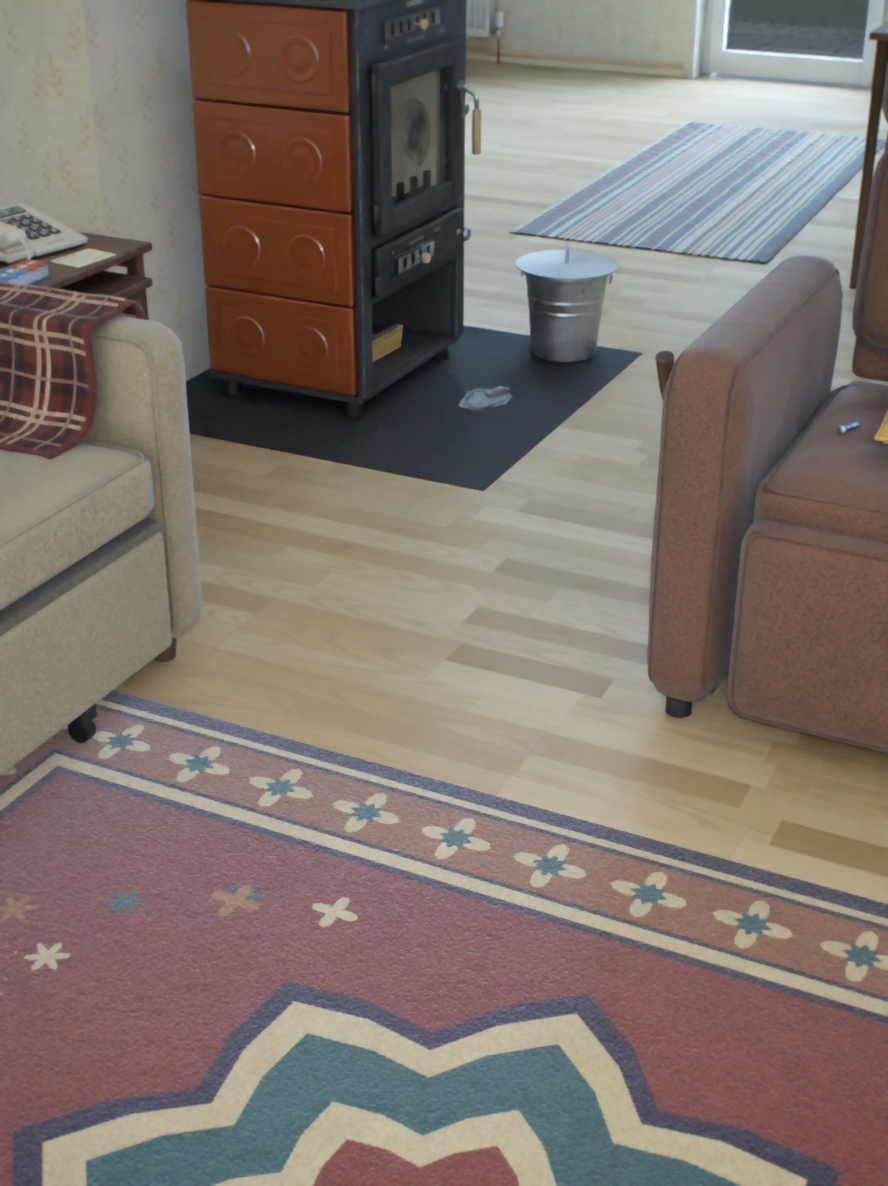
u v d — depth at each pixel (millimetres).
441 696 2700
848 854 2315
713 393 2343
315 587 3052
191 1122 1850
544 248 5152
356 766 2502
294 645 2853
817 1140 1829
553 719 2637
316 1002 2029
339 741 2576
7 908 2192
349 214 3577
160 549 2607
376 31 3465
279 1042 1965
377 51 3486
